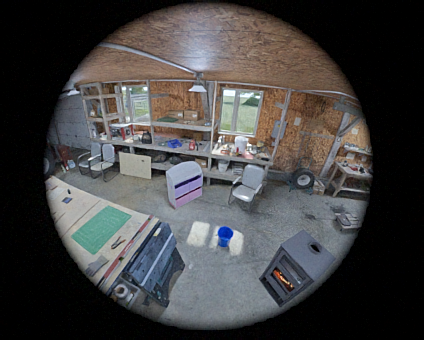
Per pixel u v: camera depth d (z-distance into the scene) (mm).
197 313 1534
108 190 3492
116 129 3801
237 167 3795
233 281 1923
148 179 4048
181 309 1563
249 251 2357
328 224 2877
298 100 3401
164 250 1599
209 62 931
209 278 1950
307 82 1326
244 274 2015
